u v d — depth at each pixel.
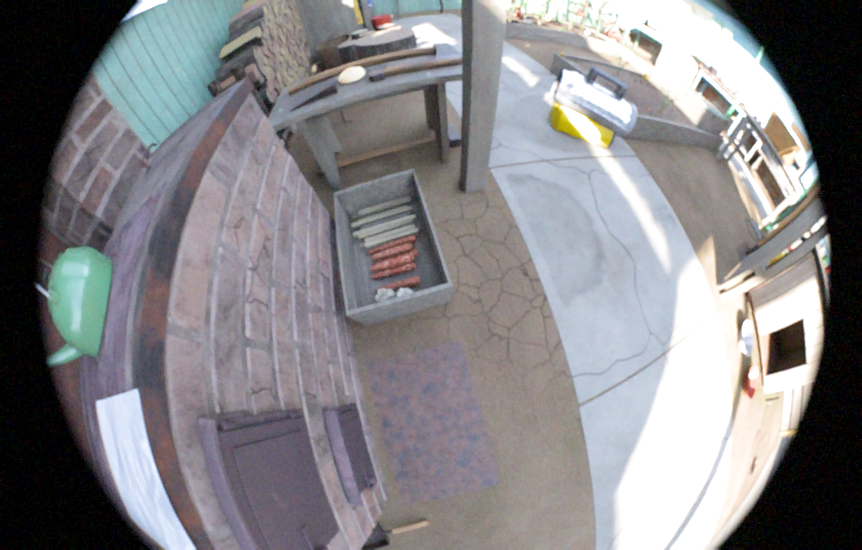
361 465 0.477
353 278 0.838
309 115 0.679
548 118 1.228
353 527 0.327
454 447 0.659
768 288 0.444
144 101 0.358
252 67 0.754
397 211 0.954
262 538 0.118
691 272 0.794
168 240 0.177
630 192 0.990
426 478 0.619
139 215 0.195
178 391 0.147
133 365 0.102
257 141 0.414
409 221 0.936
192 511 0.069
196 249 0.233
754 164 1.061
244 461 0.179
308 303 0.569
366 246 0.911
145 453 0.064
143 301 0.128
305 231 0.639
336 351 0.651
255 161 0.407
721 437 0.408
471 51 0.460
